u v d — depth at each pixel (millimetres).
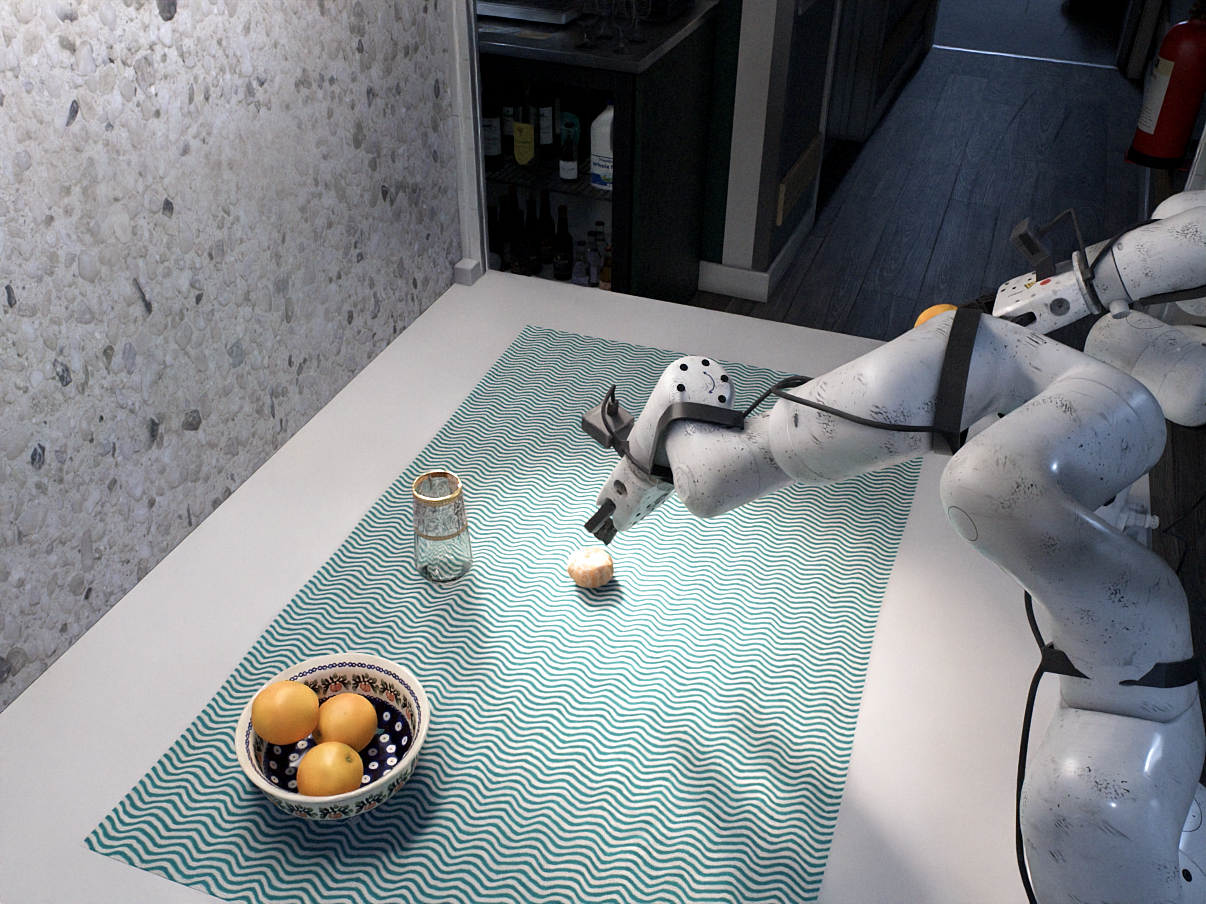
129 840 1131
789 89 3343
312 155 1608
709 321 2028
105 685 1300
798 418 870
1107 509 1474
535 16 2972
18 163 1129
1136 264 1211
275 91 1497
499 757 1222
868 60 4720
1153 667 704
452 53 1921
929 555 1508
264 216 1532
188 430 1475
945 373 786
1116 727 711
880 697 1301
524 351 1930
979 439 729
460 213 2092
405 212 1900
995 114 5240
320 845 1129
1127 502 1522
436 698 1289
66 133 1179
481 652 1349
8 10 1080
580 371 1879
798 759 1225
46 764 1207
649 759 1222
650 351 1936
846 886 1101
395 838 1137
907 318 3613
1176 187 3458
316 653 1344
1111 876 692
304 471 1642
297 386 1699
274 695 1144
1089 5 6916
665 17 2977
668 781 1199
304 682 1222
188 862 1111
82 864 1109
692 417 1027
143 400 1380
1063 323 1260
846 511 1582
